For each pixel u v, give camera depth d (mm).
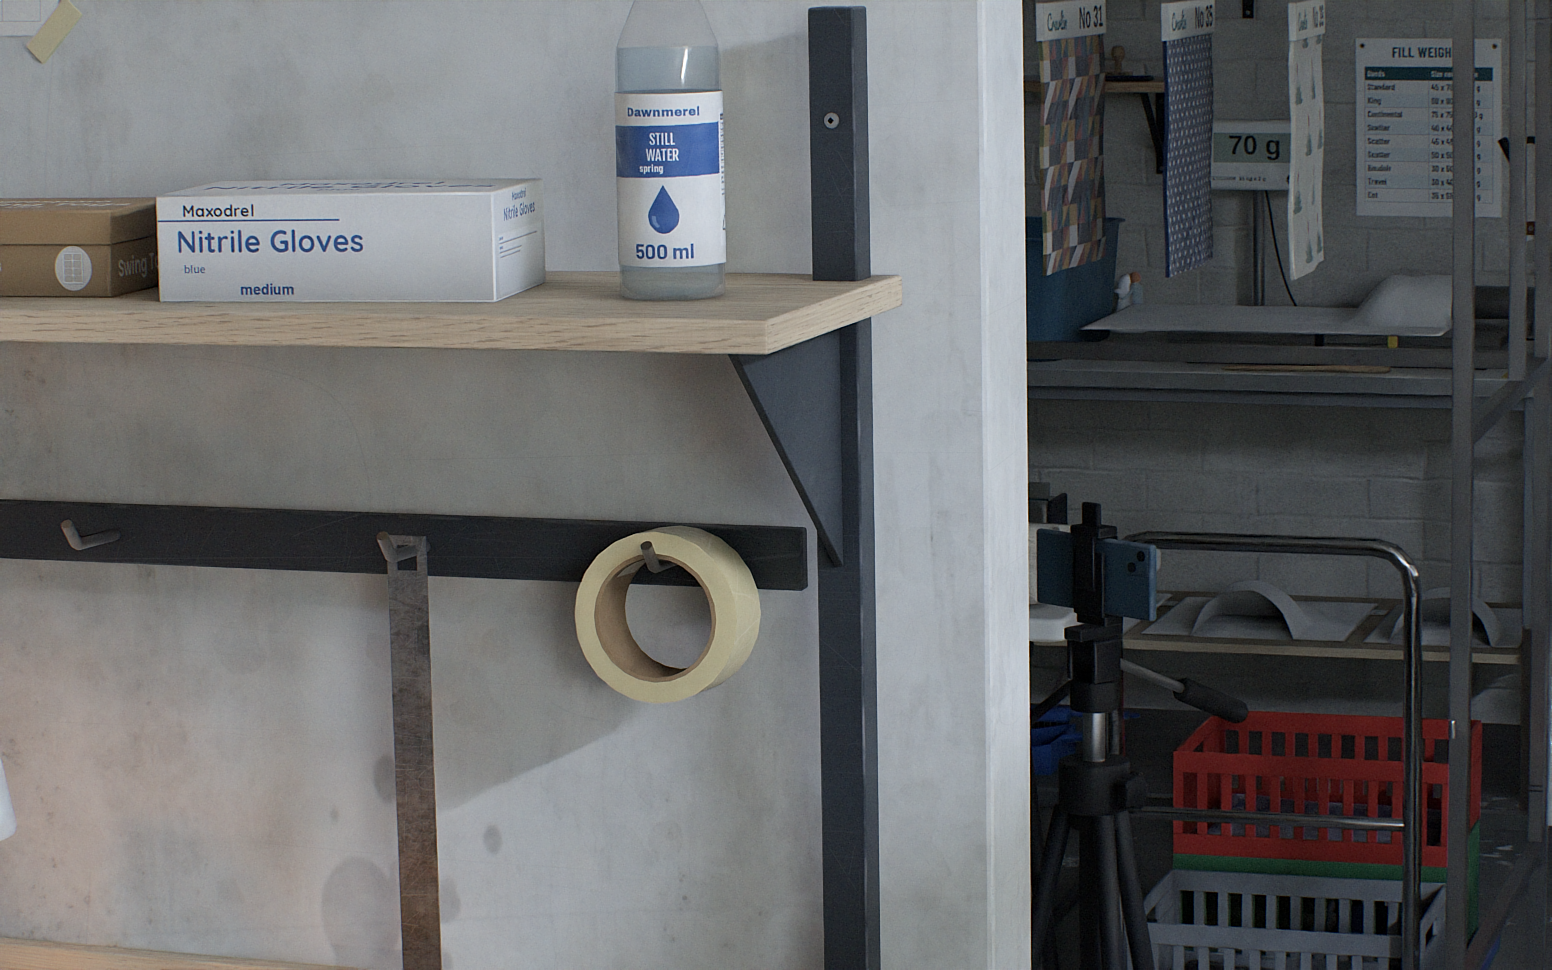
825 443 2405
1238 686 8087
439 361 2588
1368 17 7795
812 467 2382
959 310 2470
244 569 2657
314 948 2684
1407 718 5040
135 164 2638
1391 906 5445
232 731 2678
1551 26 5601
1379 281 7868
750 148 2497
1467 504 4905
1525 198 5356
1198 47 5528
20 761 2737
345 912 2672
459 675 2617
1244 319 7542
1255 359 5835
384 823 2652
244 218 2360
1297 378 7225
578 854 2609
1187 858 5545
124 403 2668
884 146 2469
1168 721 8021
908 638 2513
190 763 2693
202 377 2645
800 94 2482
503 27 2539
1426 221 7820
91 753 2717
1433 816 5642
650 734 2580
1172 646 7459
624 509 2562
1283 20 7851
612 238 2536
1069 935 6377
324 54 2582
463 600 2608
